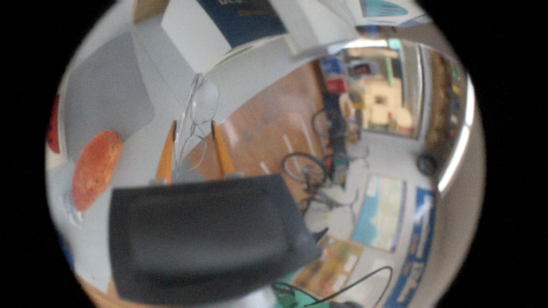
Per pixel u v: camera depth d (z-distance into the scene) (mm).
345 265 1699
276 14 64
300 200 2629
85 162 68
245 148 1480
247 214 56
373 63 1615
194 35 149
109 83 105
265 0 54
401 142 2418
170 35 158
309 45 62
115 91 123
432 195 1320
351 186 2733
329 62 1844
